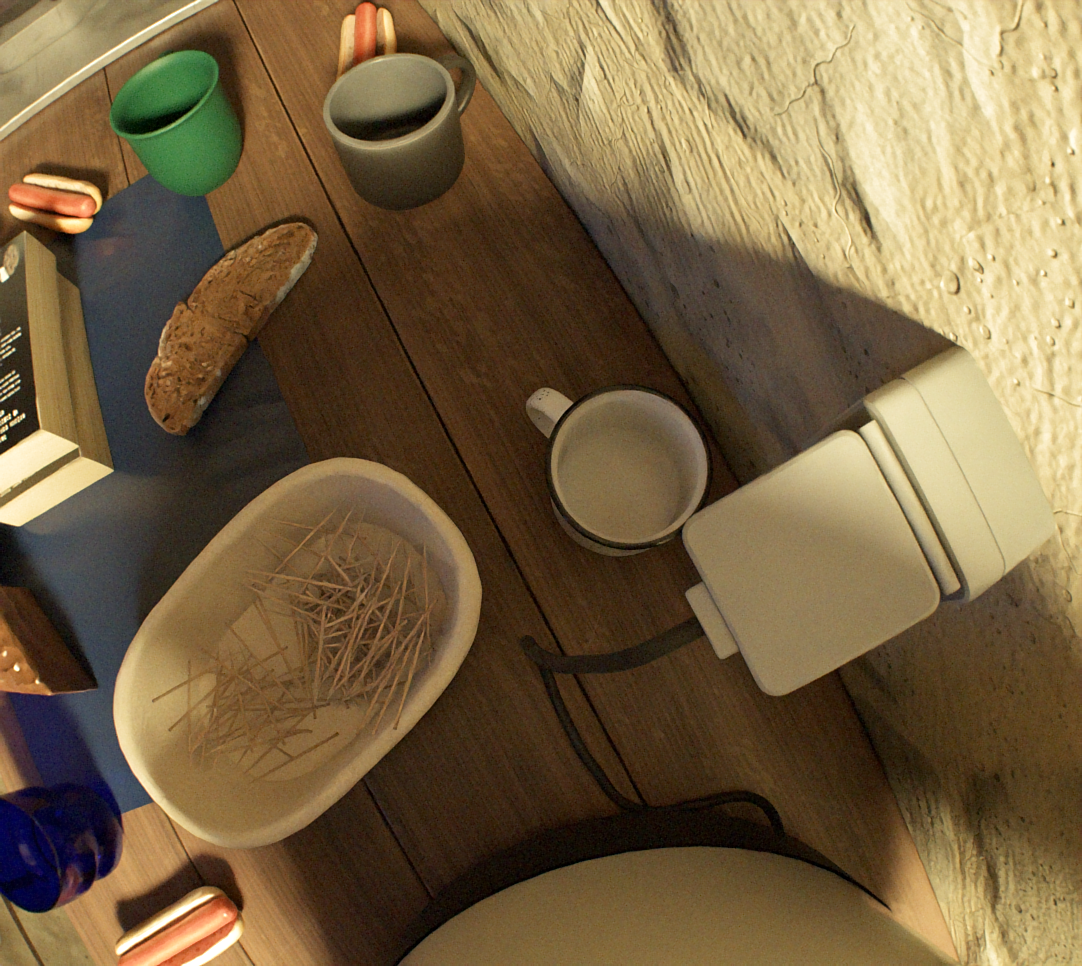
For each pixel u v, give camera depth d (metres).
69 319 0.476
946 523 0.191
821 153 0.220
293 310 0.502
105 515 0.478
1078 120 0.112
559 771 0.444
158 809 0.441
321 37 0.553
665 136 0.321
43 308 0.429
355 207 0.516
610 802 0.440
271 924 0.426
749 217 0.293
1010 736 0.264
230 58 0.554
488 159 0.521
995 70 0.128
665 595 0.463
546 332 0.495
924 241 0.195
